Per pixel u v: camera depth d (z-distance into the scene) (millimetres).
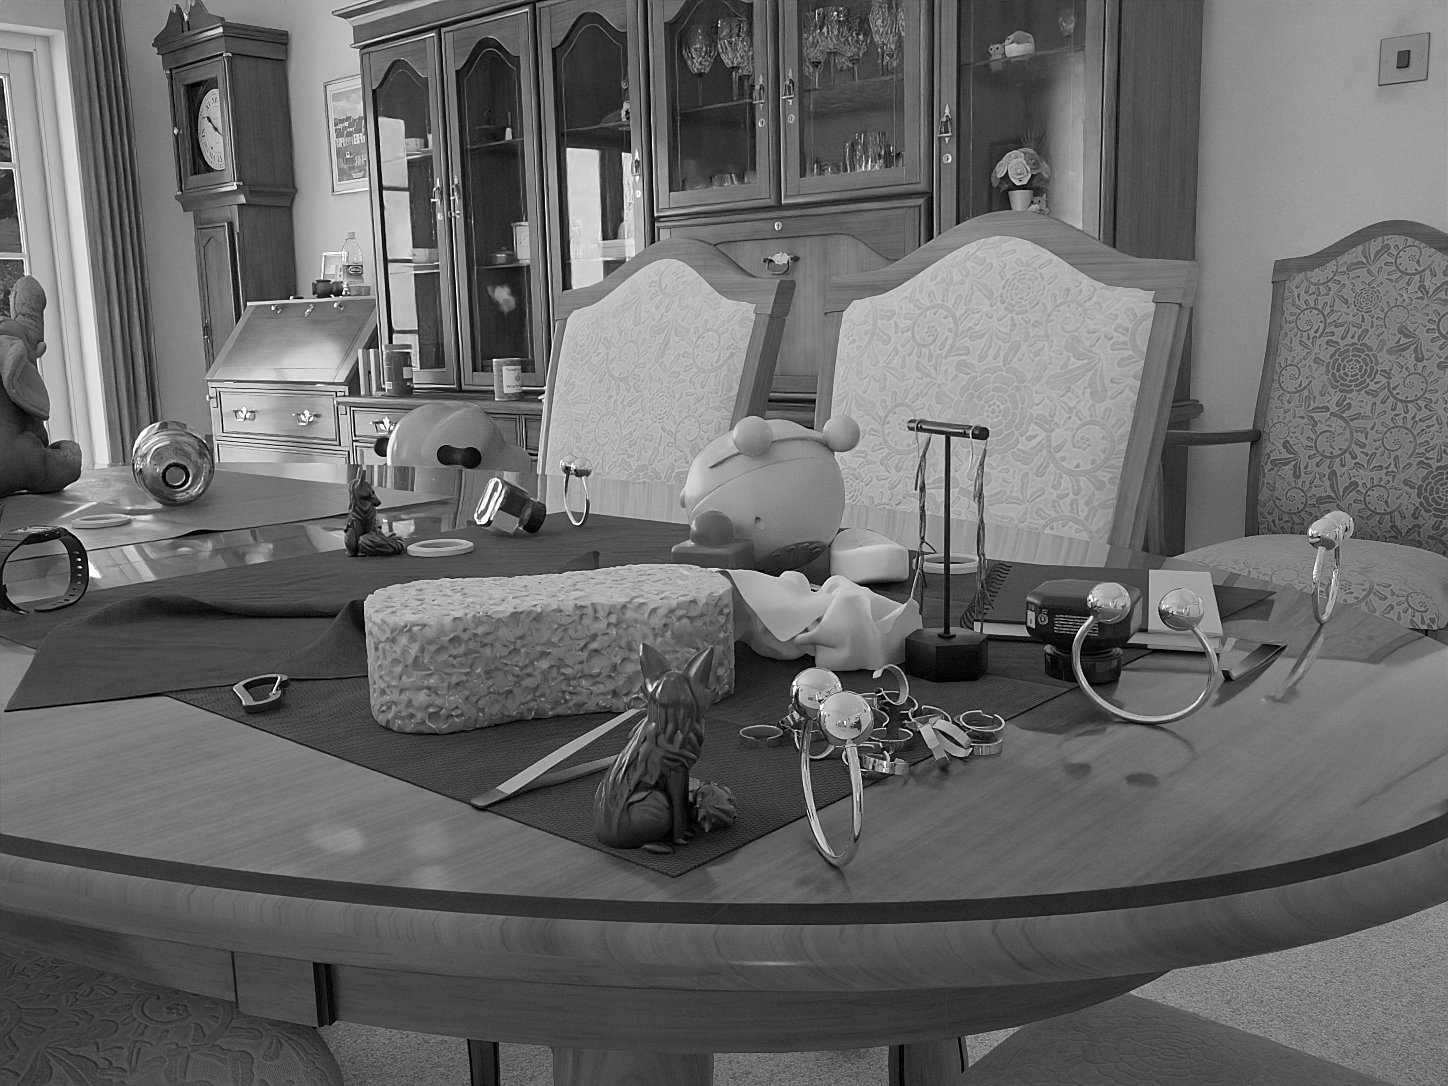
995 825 515
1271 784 551
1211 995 1849
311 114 4990
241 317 4917
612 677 667
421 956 455
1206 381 2889
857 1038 554
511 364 3562
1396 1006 1808
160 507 1491
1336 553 841
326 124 4891
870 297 1594
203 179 5084
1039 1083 769
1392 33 2553
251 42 4894
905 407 1517
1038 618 699
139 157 5337
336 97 4835
